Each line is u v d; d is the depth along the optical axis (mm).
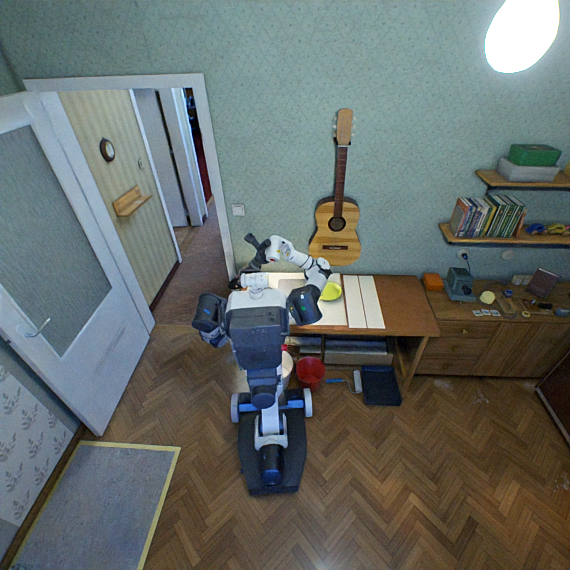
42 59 1559
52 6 1418
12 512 1661
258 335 1191
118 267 2420
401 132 1683
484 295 2062
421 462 1992
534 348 2100
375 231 2091
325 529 1731
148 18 1430
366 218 2033
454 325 2004
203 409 2319
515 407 2267
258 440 1806
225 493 1882
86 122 2163
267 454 1727
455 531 1707
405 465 1981
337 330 1867
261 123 1700
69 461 2040
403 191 1899
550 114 1577
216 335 1482
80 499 1869
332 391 2415
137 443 2128
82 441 2142
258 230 2143
